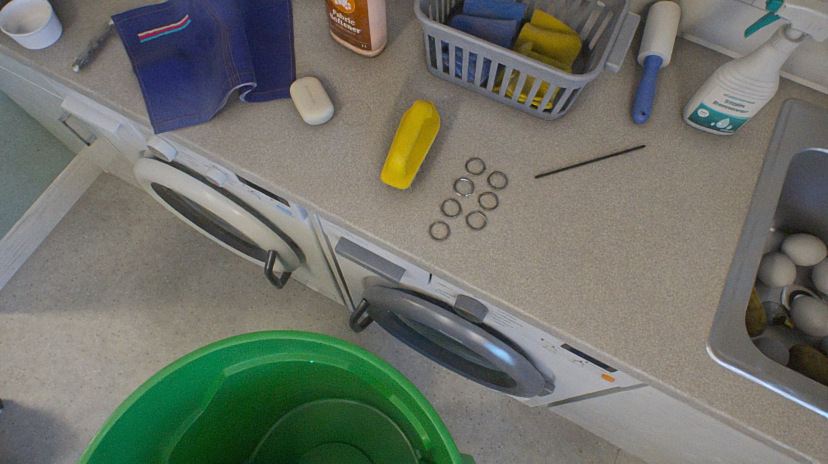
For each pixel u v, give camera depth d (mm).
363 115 877
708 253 789
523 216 810
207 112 868
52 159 1651
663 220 809
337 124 870
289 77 900
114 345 1614
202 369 897
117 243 1741
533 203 818
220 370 951
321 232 1014
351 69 912
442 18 957
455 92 896
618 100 893
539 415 1549
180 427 1017
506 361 988
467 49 798
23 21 935
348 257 931
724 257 787
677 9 889
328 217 824
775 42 696
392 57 923
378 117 875
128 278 1695
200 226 1432
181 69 893
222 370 954
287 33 937
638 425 1070
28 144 1551
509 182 832
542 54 885
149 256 1724
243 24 870
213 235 1446
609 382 909
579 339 739
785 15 658
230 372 951
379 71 911
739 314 752
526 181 833
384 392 1030
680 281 772
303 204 831
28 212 1652
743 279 772
